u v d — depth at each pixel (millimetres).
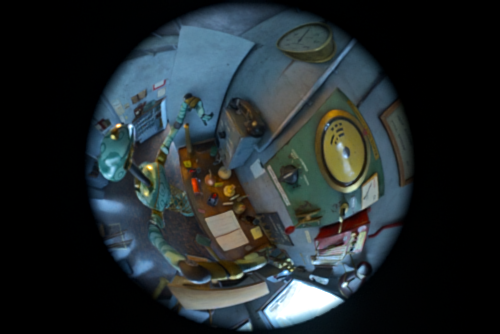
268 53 113
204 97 461
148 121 655
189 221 1006
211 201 551
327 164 123
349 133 60
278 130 304
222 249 408
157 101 587
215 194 603
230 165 522
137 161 615
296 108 215
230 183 695
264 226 588
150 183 197
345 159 84
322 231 176
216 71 280
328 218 121
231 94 507
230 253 408
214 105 586
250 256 117
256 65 232
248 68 282
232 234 504
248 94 383
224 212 573
